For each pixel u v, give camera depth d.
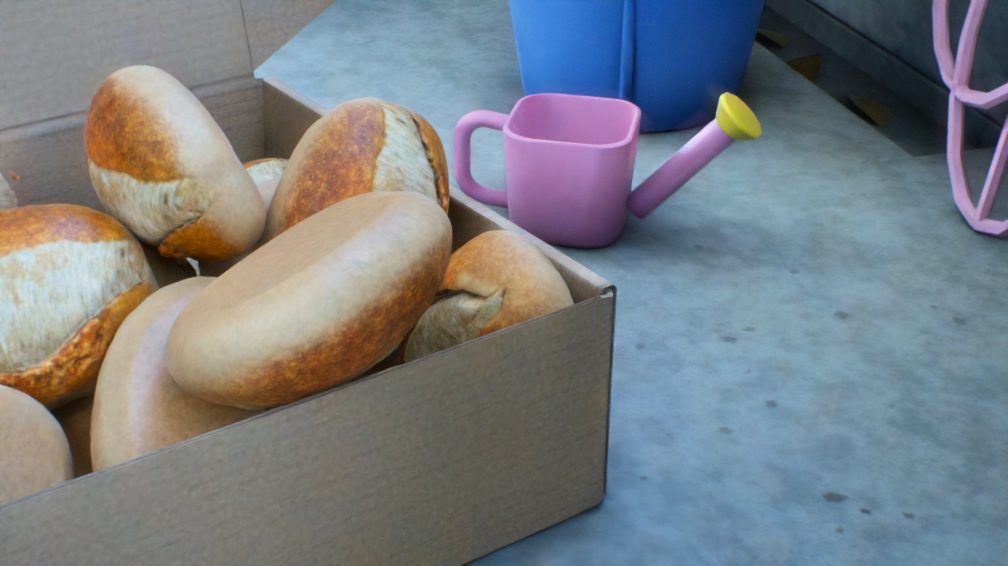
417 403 0.574
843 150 0.993
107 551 0.518
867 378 0.754
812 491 0.673
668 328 0.794
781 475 0.683
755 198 0.930
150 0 0.766
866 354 0.774
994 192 0.883
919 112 1.114
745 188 0.942
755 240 0.881
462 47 1.150
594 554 0.634
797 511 0.660
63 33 0.744
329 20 1.199
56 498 0.498
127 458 0.552
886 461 0.693
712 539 0.643
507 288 0.611
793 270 0.848
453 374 0.579
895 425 0.719
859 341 0.785
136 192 0.604
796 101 1.065
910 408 0.731
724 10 0.974
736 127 0.831
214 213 0.600
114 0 0.756
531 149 0.839
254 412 0.576
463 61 1.125
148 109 0.601
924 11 1.096
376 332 0.541
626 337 0.785
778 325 0.798
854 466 0.690
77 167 0.764
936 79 1.093
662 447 0.701
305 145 0.641
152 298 0.594
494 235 0.627
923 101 1.112
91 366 0.604
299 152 0.641
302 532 0.566
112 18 0.757
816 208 0.919
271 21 0.802
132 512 0.517
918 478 0.682
